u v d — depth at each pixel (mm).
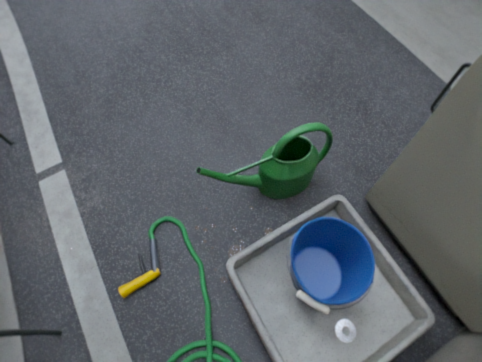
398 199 878
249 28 1502
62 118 1249
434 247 828
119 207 1073
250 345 882
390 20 1541
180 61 1398
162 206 1075
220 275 970
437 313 919
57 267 978
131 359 863
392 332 865
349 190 1107
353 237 823
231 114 1263
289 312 890
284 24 1517
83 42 1457
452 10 1585
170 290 949
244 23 1519
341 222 810
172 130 1224
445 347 862
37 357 863
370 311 891
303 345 851
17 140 1200
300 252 965
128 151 1178
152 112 1264
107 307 925
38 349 872
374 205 998
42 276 964
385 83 1343
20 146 1187
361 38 1475
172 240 1020
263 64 1392
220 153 1176
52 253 998
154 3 1591
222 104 1286
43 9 1573
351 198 1093
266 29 1499
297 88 1328
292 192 1058
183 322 909
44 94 1308
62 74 1361
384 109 1277
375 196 971
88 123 1237
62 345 876
